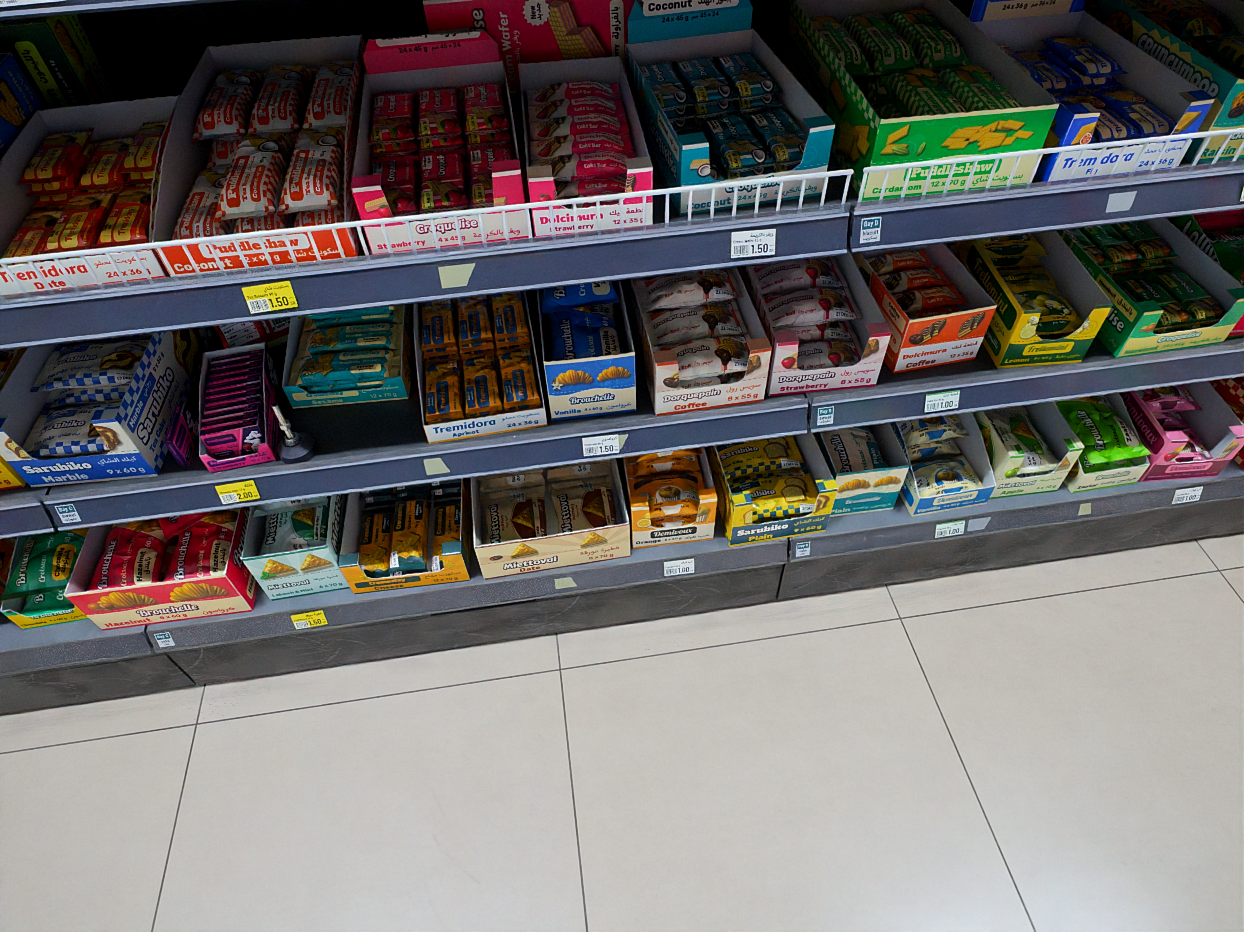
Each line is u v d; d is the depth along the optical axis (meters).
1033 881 1.089
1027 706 1.253
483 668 1.323
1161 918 1.056
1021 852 1.114
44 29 0.884
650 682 1.298
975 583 1.403
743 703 1.270
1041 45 1.007
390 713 1.276
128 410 0.957
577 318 1.053
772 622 1.364
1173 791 1.162
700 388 1.026
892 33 0.964
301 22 1.003
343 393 1.069
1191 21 0.954
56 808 1.193
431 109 0.893
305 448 1.009
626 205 0.808
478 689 1.299
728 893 1.090
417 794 1.191
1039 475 1.256
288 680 1.319
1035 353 1.077
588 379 1.003
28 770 1.232
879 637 1.339
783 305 1.088
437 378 1.050
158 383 1.030
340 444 1.035
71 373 1.013
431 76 0.936
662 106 0.898
